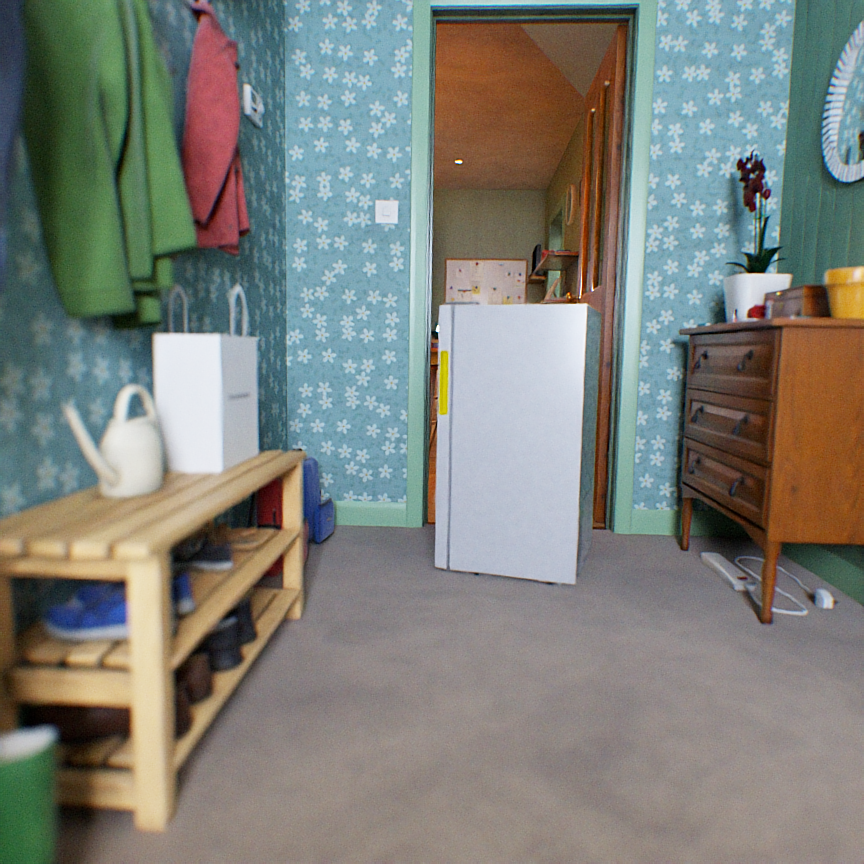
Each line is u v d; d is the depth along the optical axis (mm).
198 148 1639
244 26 2132
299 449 2476
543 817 1036
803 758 1201
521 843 980
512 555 2103
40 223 1143
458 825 1015
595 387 2342
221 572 1403
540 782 1121
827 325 1690
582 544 2179
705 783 1125
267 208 2416
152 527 1005
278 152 2537
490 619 1807
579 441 2002
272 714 1316
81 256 1193
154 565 947
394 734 1254
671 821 1032
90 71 1175
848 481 1743
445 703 1369
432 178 2662
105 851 950
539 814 1042
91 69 1174
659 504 2701
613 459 2726
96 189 1181
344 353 2704
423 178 2604
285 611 1628
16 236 1085
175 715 1075
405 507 2752
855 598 1999
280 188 2574
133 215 1253
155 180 1252
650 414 2665
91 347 1309
